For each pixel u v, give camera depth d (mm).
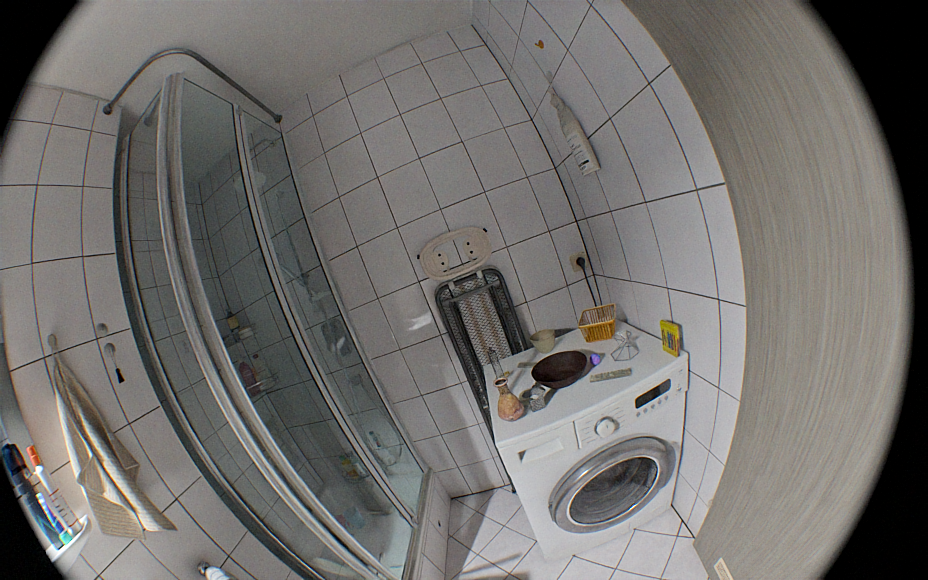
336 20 661
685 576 318
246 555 443
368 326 1206
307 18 582
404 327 1194
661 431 583
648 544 561
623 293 878
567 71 578
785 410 179
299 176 1097
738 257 310
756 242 238
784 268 182
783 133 101
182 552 255
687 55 191
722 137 227
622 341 717
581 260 1056
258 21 470
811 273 123
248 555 449
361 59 978
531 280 1121
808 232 116
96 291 313
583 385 673
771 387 227
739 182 234
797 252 147
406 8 722
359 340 1190
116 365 339
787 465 135
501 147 1038
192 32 317
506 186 1066
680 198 430
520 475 630
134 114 406
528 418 649
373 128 1059
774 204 172
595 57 434
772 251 203
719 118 212
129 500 184
